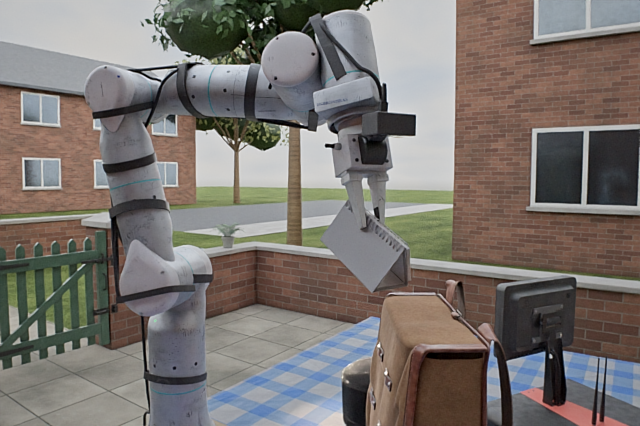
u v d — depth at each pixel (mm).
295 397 1278
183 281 954
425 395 613
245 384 1357
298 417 1168
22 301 3166
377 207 751
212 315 4657
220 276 4726
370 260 714
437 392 609
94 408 2754
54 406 2760
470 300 3814
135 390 3011
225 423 1135
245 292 5031
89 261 3518
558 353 1082
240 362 3511
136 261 916
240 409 1206
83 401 2838
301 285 4807
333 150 778
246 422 1141
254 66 919
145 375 1020
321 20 779
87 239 3542
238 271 4932
